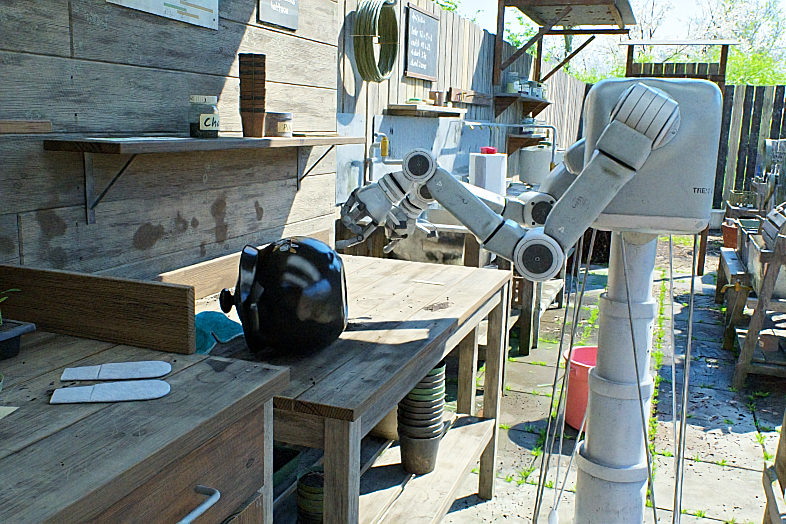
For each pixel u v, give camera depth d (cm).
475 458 228.7
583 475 172.0
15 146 139.3
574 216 136.6
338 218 303.2
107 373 106.3
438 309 191.4
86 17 153.0
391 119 346.7
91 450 83.7
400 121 358.4
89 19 153.8
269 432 115.7
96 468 79.6
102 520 79.5
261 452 111.4
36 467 79.4
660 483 272.0
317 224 264.3
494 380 248.0
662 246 819.3
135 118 169.8
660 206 141.7
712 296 583.8
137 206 173.2
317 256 143.1
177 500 92.1
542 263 139.3
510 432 313.2
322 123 260.5
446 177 142.8
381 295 205.8
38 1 141.1
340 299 143.7
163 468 85.8
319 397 128.9
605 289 596.6
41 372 108.2
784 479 216.7
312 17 245.9
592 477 169.5
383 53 314.9
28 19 139.4
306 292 139.3
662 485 270.5
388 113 345.1
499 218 142.4
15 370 108.6
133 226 172.6
